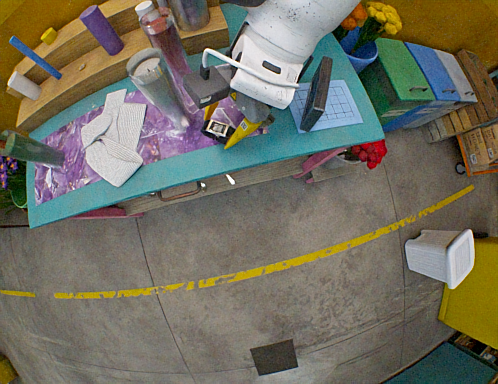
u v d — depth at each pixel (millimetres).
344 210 1182
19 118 368
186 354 1099
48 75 369
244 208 1187
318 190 1194
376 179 1198
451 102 639
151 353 1096
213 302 1137
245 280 1149
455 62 634
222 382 1073
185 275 1153
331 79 436
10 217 1189
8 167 381
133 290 1142
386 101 701
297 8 121
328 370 1073
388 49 623
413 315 1098
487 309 581
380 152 635
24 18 188
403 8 448
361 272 1144
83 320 1113
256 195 1194
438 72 619
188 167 418
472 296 769
